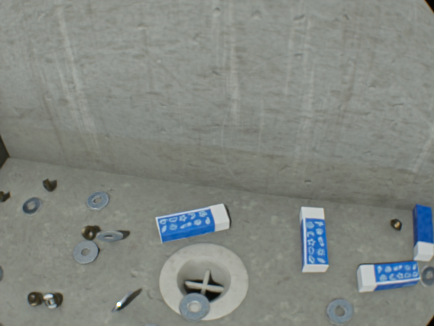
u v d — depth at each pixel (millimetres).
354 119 260
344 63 230
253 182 332
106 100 296
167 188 348
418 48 203
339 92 247
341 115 261
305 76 245
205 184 347
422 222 291
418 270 254
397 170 285
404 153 271
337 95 249
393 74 225
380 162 284
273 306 258
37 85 298
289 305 257
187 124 298
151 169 348
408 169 282
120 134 322
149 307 259
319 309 253
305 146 290
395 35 203
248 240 303
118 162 350
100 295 265
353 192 315
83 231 298
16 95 312
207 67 256
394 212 317
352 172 299
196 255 292
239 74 255
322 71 239
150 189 348
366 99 245
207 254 293
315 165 302
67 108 312
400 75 223
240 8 218
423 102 232
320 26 215
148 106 293
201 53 249
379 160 283
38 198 338
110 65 270
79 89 293
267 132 288
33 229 312
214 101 277
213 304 260
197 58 252
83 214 326
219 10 222
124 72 272
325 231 293
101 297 264
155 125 306
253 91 263
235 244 301
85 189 349
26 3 234
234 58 246
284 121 276
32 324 238
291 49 232
